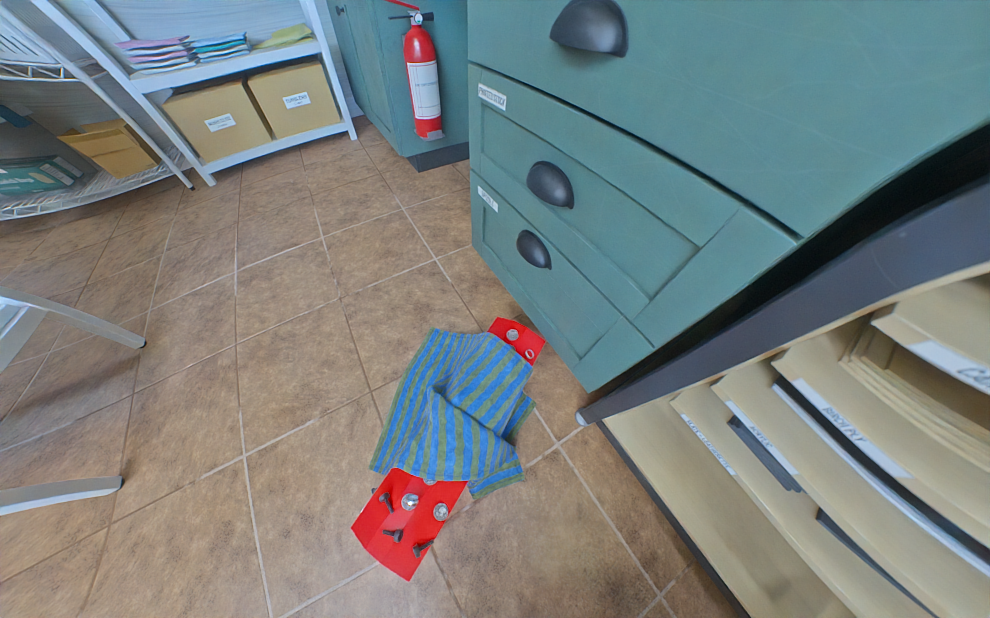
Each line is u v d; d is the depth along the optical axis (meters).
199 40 0.857
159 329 0.682
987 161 0.236
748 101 0.146
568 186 0.324
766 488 0.260
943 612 0.160
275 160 1.247
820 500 0.197
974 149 0.327
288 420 0.564
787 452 0.216
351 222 0.952
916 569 0.168
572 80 0.250
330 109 1.202
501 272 0.643
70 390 0.567
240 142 1.090
